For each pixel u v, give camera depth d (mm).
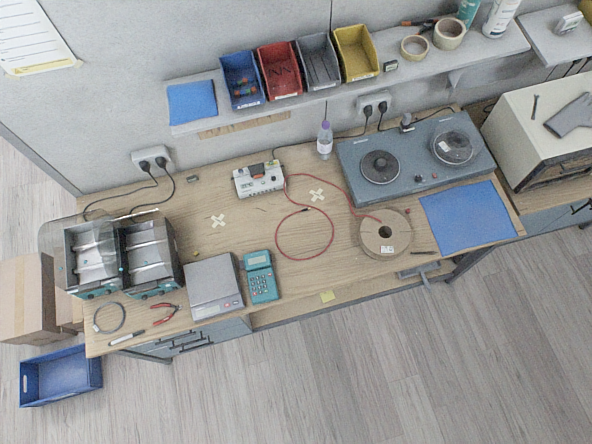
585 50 1476
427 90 1823
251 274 1633
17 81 1232
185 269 1640
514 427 2229
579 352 2365
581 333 2405
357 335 2435
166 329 1595
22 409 2339
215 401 2320
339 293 2364
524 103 1687
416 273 2353
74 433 2283
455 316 2461
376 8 1342
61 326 2208
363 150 1809
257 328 2302
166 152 1661
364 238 1645
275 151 1893
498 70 1707
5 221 2794
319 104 1705
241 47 1335
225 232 1745
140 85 1365
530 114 1665
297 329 2459
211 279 1621
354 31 1354
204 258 1702
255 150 1880
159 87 1394
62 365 2411
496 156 1864
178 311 1621
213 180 1844
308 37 1325
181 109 1311
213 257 1656
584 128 1632
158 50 1262
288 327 2465
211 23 1227
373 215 1683
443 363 2362
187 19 1195
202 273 1631
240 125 1673
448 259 2598
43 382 2379
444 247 1688
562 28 1475
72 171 1669
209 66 1370
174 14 1170
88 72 1268
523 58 1675
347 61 1370
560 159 1585
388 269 1661
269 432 2252
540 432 2217
